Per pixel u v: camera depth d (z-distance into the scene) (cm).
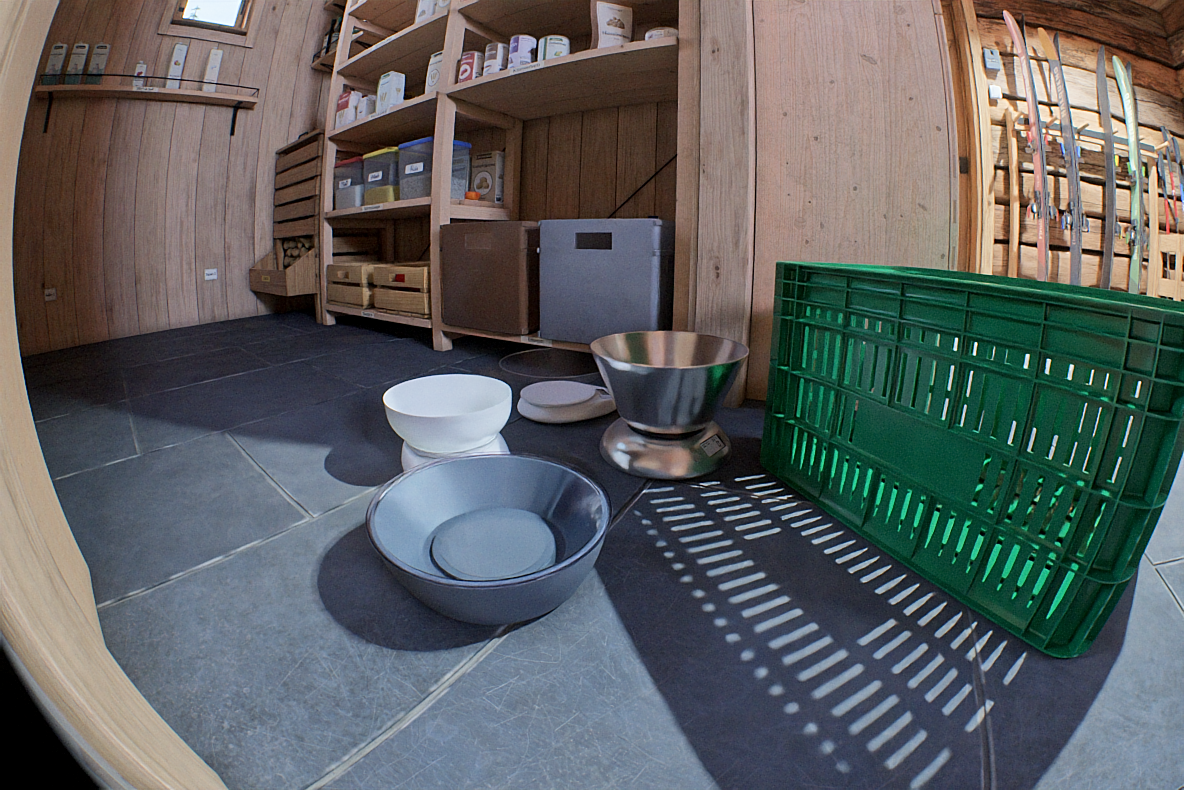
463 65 115.1
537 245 113.9
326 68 180.6
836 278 51.5
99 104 70.9
